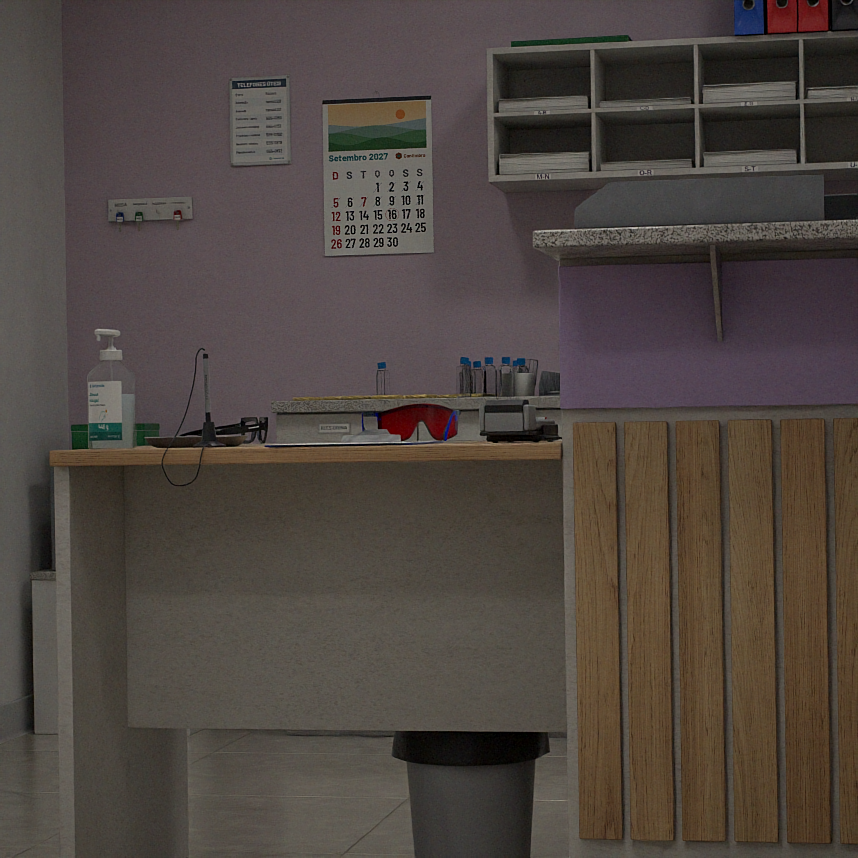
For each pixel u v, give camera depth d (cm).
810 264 319.5
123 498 367.9
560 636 354.4
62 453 340.4
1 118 563.4
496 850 366.0
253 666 364.0
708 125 574.0
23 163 578.0
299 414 551.5
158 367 603.2
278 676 363.2
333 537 361.3
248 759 518.2
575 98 556.2
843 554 318.6
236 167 598.7
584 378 325.7
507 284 585.0
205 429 342.3
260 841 414.3
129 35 604.2
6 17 567.9
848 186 568.2
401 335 590.4
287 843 411.9
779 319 320.4
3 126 564.6
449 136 587.7
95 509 354.1
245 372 598.5
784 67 570.3
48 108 596.9
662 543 323.5
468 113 586.7
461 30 586.9
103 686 356.6
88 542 350.6
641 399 324.2
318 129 594.4
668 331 323.4
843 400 318.7
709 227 302.7
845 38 543.4
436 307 588.6
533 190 580.2
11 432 566.7
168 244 602.5
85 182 606.8
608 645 325.1
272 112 595.9
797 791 320.0
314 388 595.0
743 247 312.5
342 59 593.1
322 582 361.7
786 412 321.6
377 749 531.0
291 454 333.5
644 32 577.8
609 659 325.0
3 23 565.8
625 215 306.5
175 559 366.4
